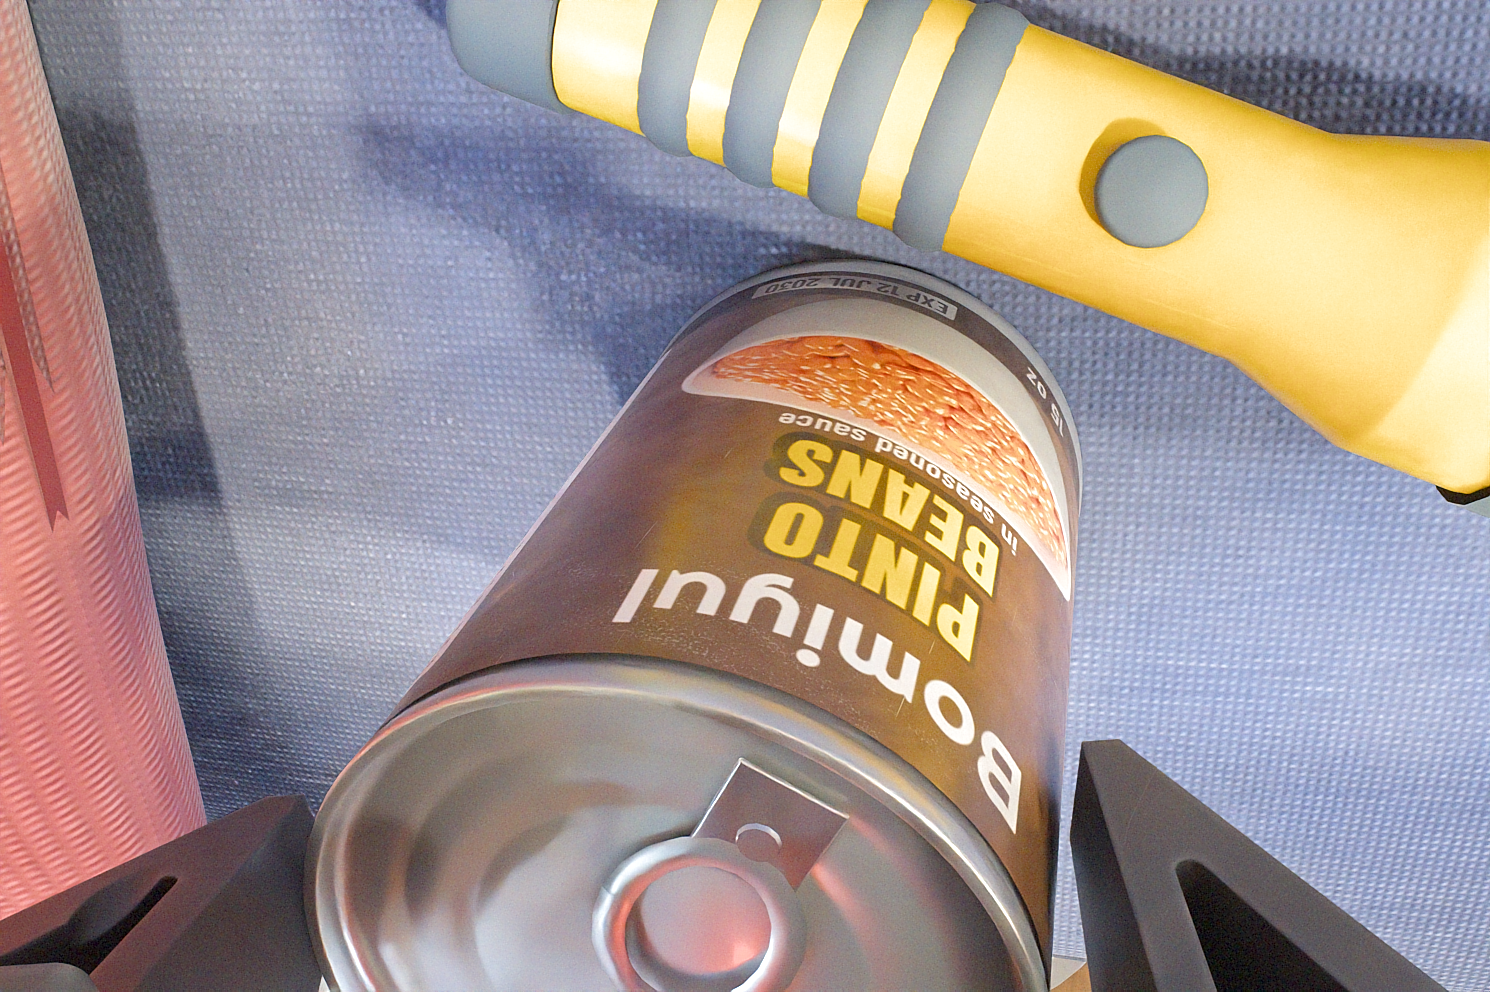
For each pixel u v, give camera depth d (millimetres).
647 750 121
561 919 134
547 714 121
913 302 195
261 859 130
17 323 193
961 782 120
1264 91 186
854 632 126
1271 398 206
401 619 269
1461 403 155
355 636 275
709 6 164
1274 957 123
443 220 219
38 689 210
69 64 222
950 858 113
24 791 213
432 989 144
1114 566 226
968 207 166
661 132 174
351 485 253
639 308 219
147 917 116
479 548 254
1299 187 157
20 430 198
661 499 143
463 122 210
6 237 190
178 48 216
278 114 217
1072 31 187
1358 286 155
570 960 136
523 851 130
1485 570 215
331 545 263
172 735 247
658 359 220
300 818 140
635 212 211
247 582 274
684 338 202
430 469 247
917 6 163
